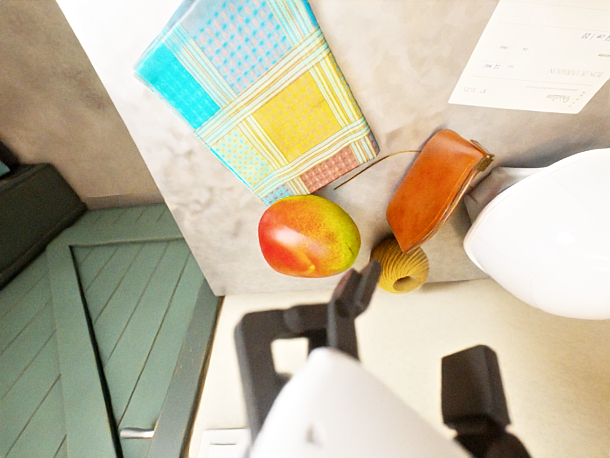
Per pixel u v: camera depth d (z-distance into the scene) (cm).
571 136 30.5
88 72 99.5
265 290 51.5
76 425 61.7
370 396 8.5
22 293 99.3
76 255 113.3
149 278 98.0
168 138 30.6
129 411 64.2
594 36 24.3
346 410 7.9
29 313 91.5
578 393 36.4
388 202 36.8
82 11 23.1
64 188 130.6
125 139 116.9
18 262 107.3
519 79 26.4
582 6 22.9
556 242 25.7
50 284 101.3
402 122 29.2
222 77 25.1
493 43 24.4
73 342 78.5
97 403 64.7
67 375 71.0
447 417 12.8
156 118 29.0
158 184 34.9
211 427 37.5
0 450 61.8
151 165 33.0
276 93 26.1
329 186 35.1
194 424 38.0
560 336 42.0
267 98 26.5
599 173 25.8
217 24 22.2
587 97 27.7
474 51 24.8
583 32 24.1
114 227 123.2
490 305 47.0
